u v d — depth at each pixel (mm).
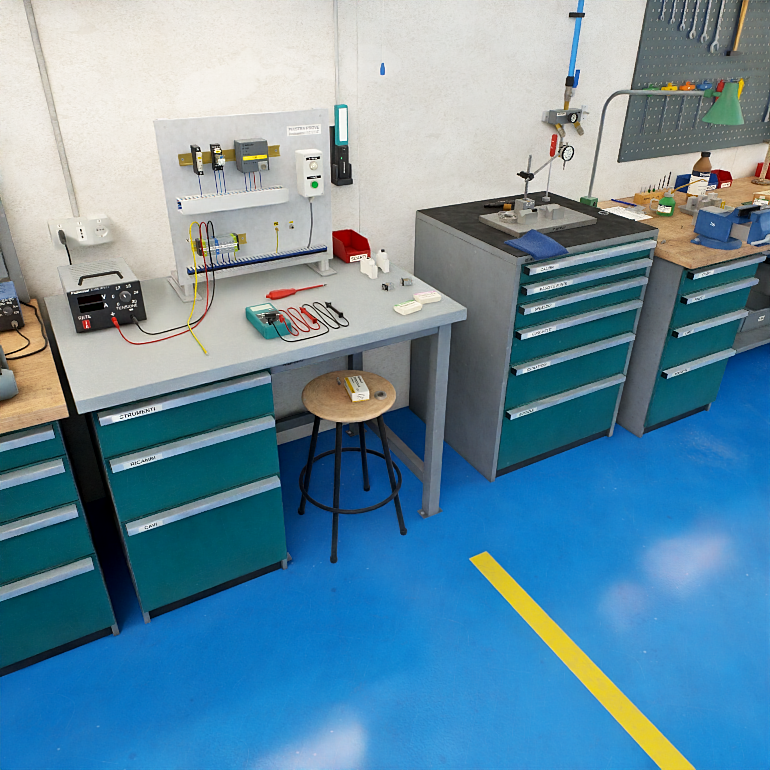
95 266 2061
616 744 1811
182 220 2064
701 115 3389
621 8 2858
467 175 2851
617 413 3166
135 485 1868
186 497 1975
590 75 2938
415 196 2768
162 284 2294
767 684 1975
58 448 1704
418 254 2842
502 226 2522
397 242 2827
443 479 2802
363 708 1895
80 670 1993
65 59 1949
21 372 1750
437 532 2524
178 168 1988
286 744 1802
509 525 2561
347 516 2596
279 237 2253
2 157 1981
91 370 1763
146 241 2302
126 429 1776
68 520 1812
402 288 2284
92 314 1934
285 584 2293
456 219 2661
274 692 1936
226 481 2022
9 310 1912
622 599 2250
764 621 2176
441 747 1799
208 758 1766
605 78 2988
